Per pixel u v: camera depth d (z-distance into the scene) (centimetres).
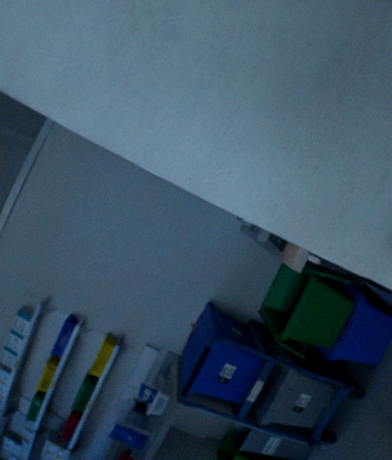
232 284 259.0
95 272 248.5
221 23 60.3
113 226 252.5
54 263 245.5
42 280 243.4
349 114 61.7
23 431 229.0
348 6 63.2
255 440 201.9
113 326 246.9
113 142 56.9
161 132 57.9
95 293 247.3
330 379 193.4
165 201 258.0
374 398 189.6
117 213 253.5
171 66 58.8
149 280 252.5
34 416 215.4
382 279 60.3
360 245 60.3
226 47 60.1
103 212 252.4
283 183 59.5
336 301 202.6
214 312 231.4
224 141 58.9
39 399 218.0
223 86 59.5
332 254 59.6
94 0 58.1
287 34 61.5
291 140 60.2
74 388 239.2
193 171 58.0
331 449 193.3
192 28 59.7
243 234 262.5
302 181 59.9
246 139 59.3
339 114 61.5
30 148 243.5
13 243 242.8
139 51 58.4
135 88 57.9
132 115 57.5
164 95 58.4
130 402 238.4
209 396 209.7
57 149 251.6
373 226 60.8
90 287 247.3
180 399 178.9
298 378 196.1
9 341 220.3
